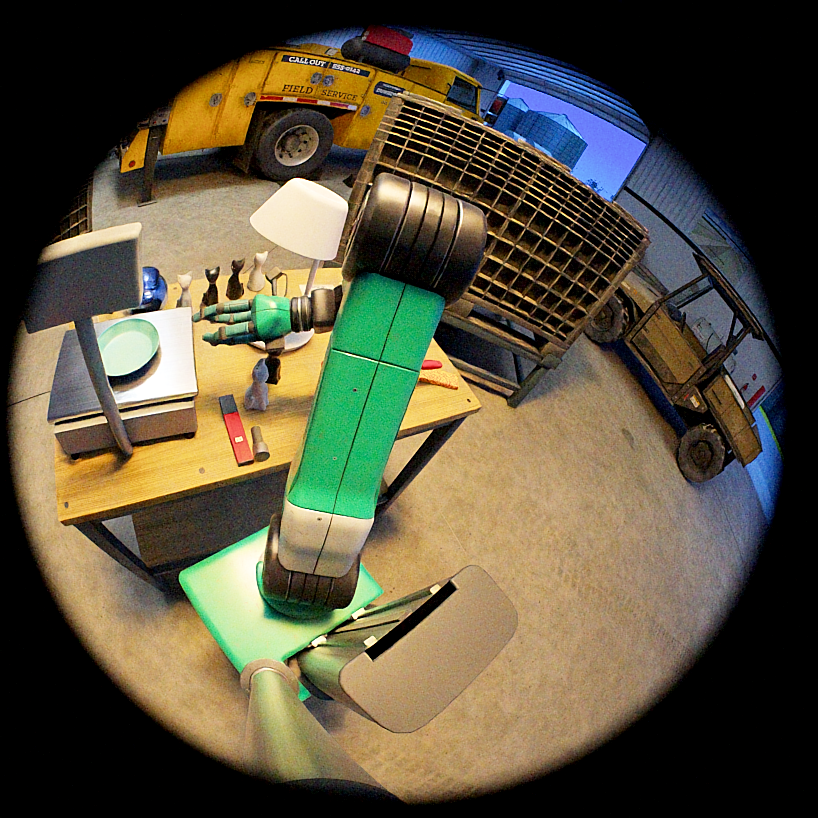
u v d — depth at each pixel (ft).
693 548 7.563
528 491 6.417
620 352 13.181
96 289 0.821
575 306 5.580
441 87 11.595
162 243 6.947
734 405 7.541
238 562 1.589
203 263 6.983
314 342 2.731
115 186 8.204
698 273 22.611
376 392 0.944
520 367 7.838
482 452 6.574
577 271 5.198
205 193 9.268
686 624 5.646
